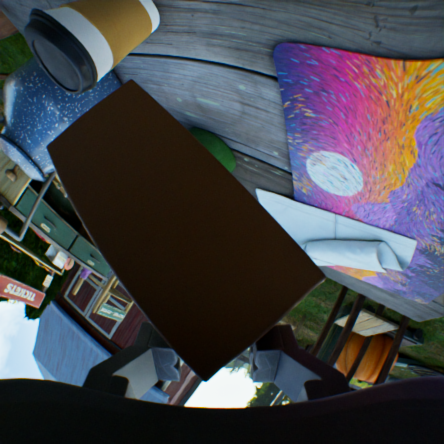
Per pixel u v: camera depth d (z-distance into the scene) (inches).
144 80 11.97
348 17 5.18
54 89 10.16
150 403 2.06
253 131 11.72
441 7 4.49
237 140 12.85
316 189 12.57
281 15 6.03
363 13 4.97
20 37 50.45
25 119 10.18
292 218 15.90
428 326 66.96
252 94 9.82
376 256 12.55
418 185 8.35
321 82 7.53
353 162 9.77
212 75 9.86
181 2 6.94
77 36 5.65
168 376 3.50
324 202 13.05
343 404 1.97
